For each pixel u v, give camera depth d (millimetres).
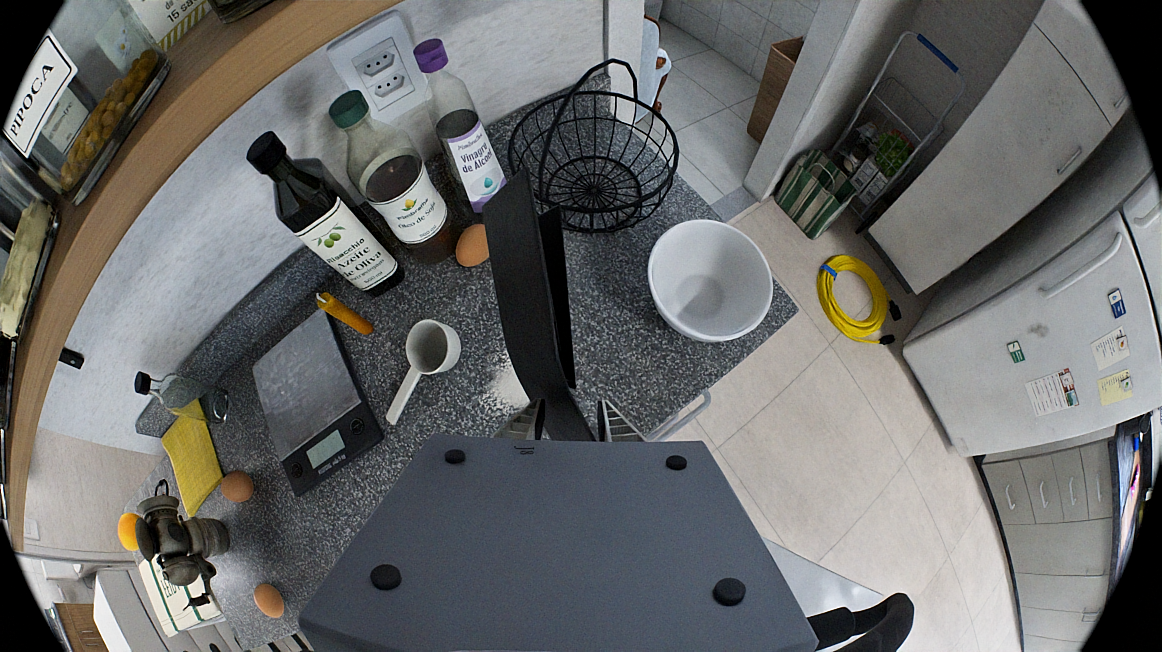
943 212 952
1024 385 659
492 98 449
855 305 1372
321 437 415
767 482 1196
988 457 984
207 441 427
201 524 338
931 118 1025
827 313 1359
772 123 1193
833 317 1322
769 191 1480
